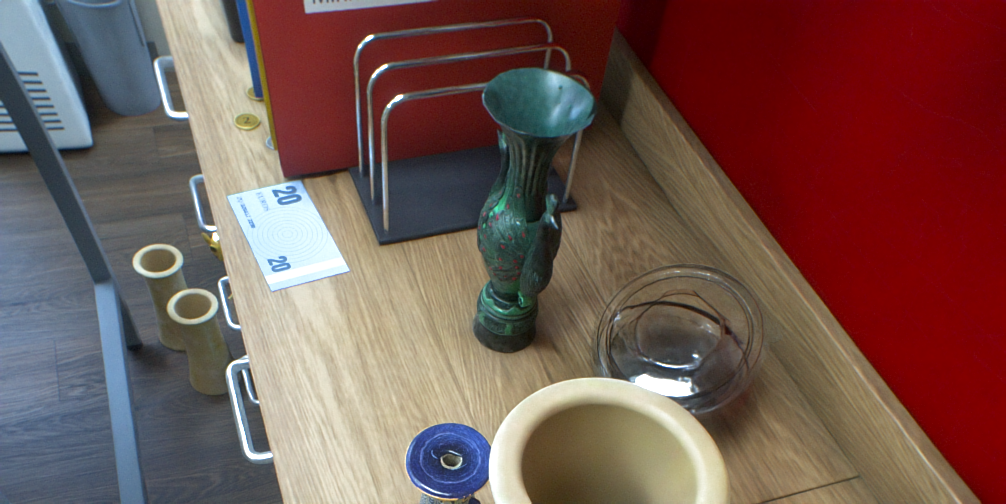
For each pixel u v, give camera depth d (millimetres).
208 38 833
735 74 646
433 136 735
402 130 718
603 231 720
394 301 653
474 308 656
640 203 745
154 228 1966
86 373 1710
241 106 778
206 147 740
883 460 564
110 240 1931
